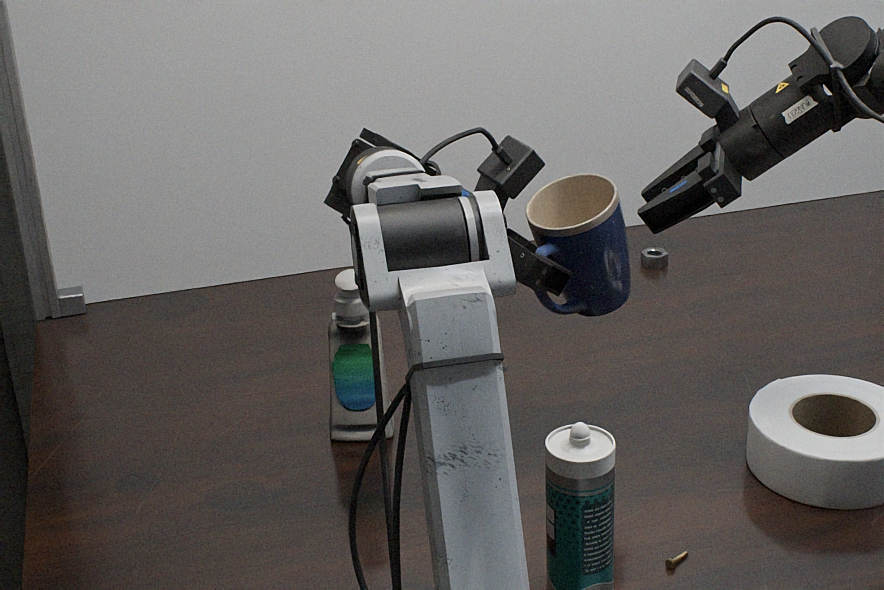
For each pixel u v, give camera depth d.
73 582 1.153
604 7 1.675
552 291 1.179
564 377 1.443
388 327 1.569
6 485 2.032
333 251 1.718
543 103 1.707
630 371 1.448
